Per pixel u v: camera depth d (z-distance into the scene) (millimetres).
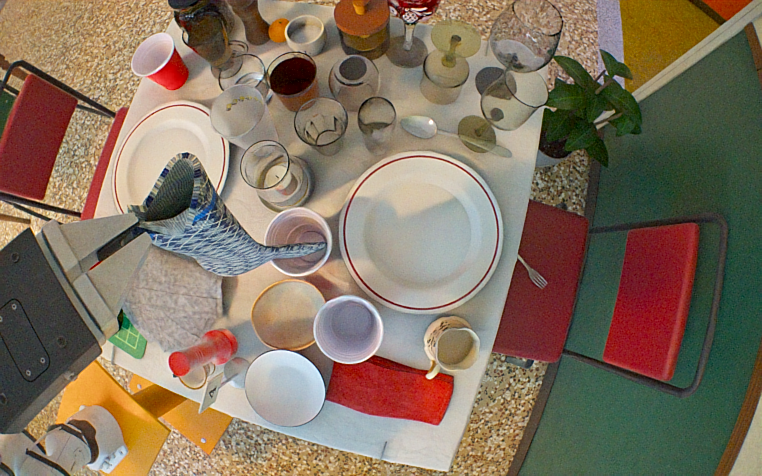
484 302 678
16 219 1328
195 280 651
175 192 245
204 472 1390
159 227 209
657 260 665
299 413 651
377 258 673
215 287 653
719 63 626
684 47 1490
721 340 564
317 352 675
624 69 847
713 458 450
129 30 1506
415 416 658
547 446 1179
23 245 145
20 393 119
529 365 1010
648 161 1016
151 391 1091
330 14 711
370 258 666
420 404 659
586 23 1491
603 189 1313
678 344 562
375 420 668
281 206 670
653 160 986
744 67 519
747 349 472
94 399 819
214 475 1389
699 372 490
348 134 695
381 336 559
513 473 1327
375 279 661
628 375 686
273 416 644
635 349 667
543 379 1400
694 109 769
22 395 120
